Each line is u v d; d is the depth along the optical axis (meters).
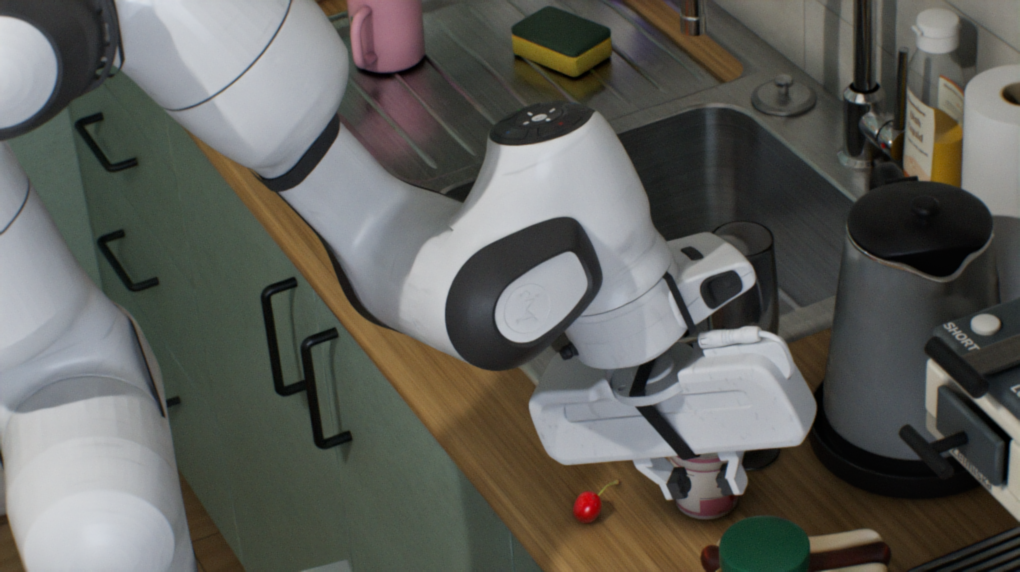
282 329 2.635
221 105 1.451
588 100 2.627
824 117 2.555
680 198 2.635
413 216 1.649
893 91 2.475
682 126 2.595
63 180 3.341
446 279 1.584
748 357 1.676
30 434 1.547
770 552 1.787
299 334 2.579
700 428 1.719
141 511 1.505
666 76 2.657
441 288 1.586
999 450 1.739
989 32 2.281
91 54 1.374
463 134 2.588
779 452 2.118
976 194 2.163
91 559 1.497
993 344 1.755
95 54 1.380
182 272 2.975
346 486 2.600
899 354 2.000
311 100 1.470
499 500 2.101
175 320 3.092
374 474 2.489
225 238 2.735
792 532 1.804
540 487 2.103
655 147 2.591
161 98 1.461
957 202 2.011
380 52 2.681
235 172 2.556
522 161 1.597
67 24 1.352
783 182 2.545
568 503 2.083
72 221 3.379
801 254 2.549
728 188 2.635
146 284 3.103
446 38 2.759
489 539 2.216
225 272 2.783
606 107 2.613
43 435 1.538
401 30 2.670
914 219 1.992
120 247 3.256
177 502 1.550
